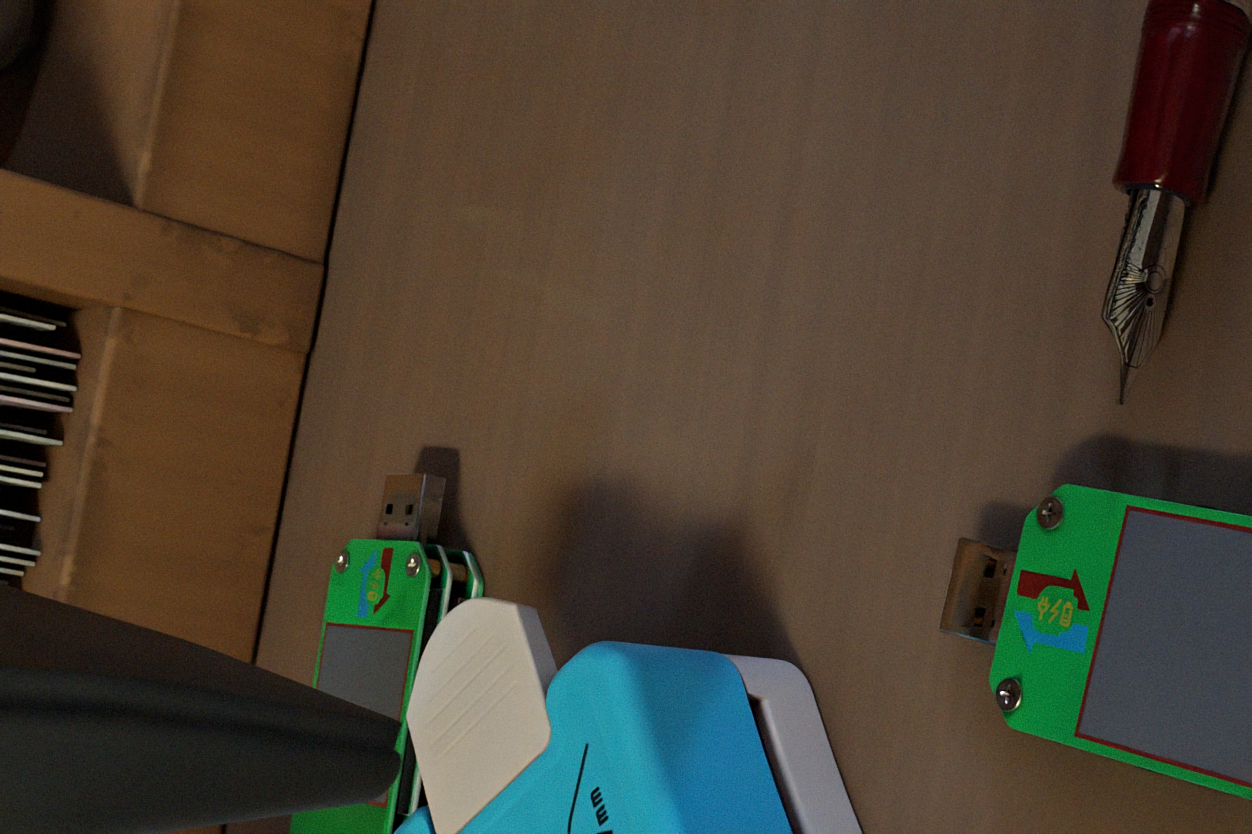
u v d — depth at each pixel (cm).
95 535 34.8
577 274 32.5
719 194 30.4
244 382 36.7
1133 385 24.3
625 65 32.6
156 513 35.6
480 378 33.9
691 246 30.6
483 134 35.2
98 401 34.8
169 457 35.7
